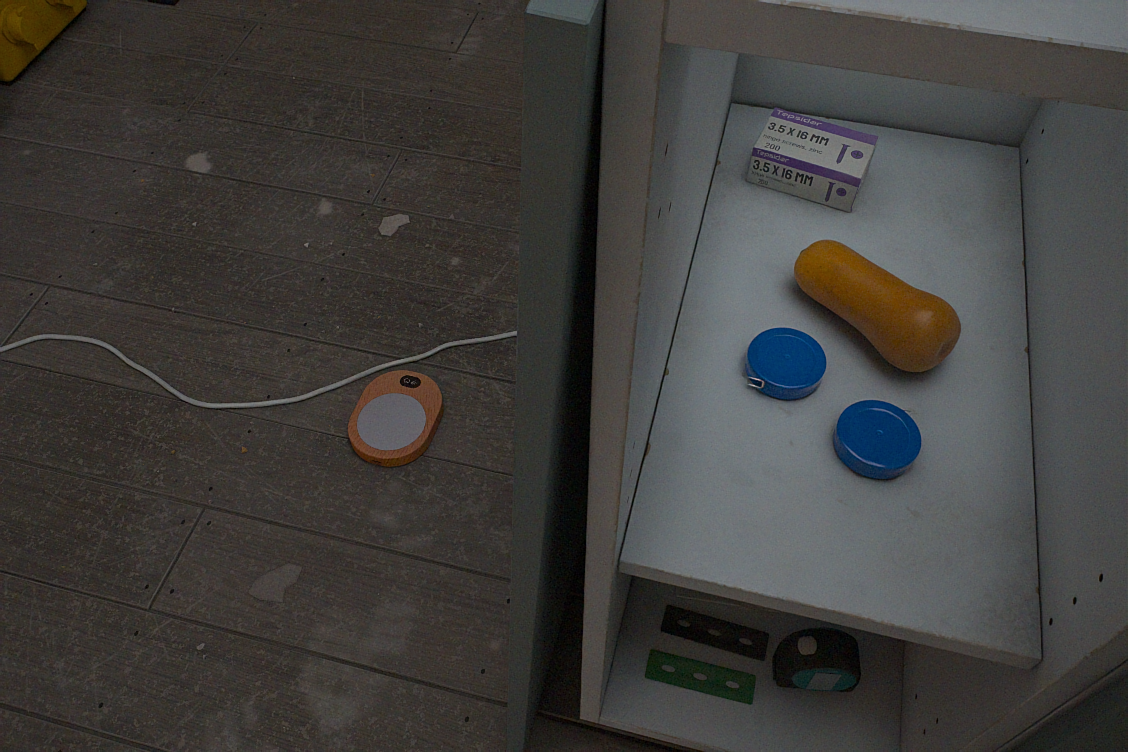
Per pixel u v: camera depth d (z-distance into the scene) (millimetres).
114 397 1238
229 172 1501
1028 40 240
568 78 262
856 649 805
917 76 256
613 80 282
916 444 622
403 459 1163
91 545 1109
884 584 580
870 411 639
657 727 819
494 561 1096
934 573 584
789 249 751
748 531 602
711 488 621
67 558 1099
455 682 1011
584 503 897
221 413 1222
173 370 1265
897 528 603
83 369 1266
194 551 1105
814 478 625
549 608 744
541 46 255
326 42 1712
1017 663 562
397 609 1061
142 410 1225
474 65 1669
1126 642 476
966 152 821
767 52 261
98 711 994
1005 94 792
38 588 1077
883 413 638
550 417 407
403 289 1351
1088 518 532
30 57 1652
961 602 573
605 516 512
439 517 1130
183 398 1229
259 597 1068
